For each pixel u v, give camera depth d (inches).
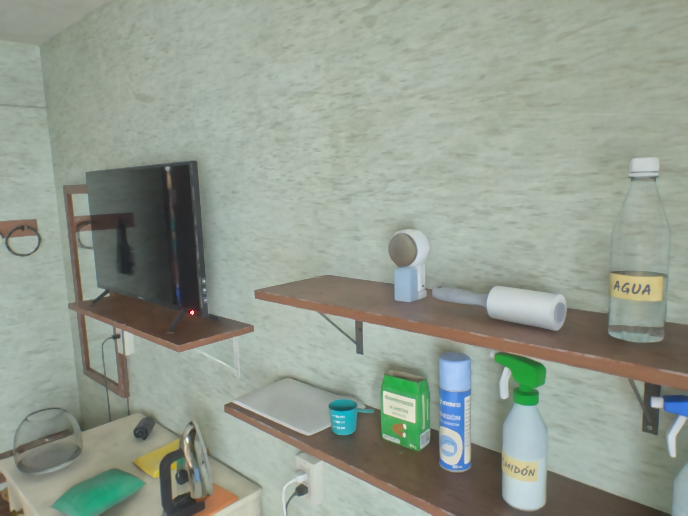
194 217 53.70
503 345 27.72
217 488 60.47
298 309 52.78
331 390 50.85
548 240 34.04
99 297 71.38
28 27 83.95
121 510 57.42
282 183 52.00
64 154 92.71
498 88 35.08
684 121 28.05
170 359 74.09
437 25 37.67
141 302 72.34
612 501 32.34
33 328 97.44
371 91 42.66
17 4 73.62
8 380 95.09
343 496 51.64
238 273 59.43
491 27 34.88
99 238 71.81
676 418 25.39
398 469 36.74
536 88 33.32
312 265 50.44
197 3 58.23
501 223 36.18
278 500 59.68
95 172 69.92
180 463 55.89
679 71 27.92
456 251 38.99
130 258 65.65
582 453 34.28
